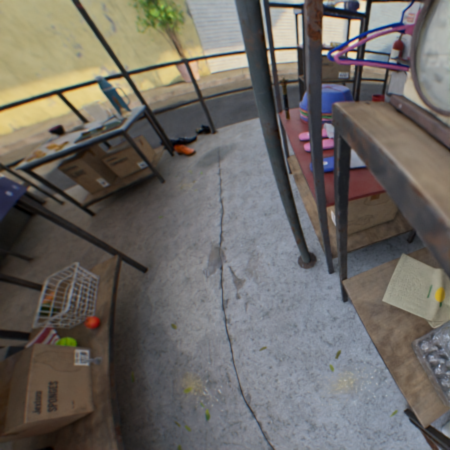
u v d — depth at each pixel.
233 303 0.845
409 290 0.776
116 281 0.497
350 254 1.131
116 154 0.650
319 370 0.827
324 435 0.697
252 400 0.681
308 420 0.712
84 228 0.639
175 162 1.146
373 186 0.686
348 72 1.441
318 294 0.986
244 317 0.834
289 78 2.669
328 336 0.907
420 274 0.820
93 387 0.289
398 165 0.161
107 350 0.368
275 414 0.684
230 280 0.889
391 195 0.187
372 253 1.166
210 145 1.332
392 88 2.019
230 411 0.624
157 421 0.466
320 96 0.294
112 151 0.644
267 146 0.415
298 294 0.960
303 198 1.043
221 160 1.263
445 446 0.426
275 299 0.917
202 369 0.660
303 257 0.979
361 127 0.185
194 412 0.558
